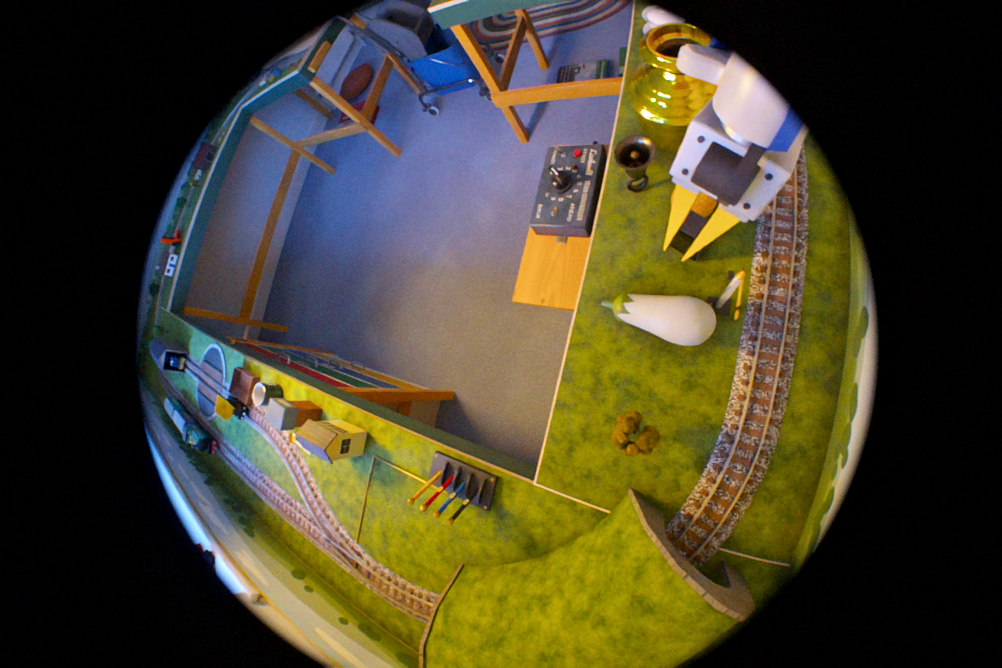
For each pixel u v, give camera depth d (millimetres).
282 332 2401
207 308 2162
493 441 1546
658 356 529
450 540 637
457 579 580
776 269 465
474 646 442
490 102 1864
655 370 528
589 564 456
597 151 651
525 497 587
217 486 1002
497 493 611
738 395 468
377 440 751
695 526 465
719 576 415
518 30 1401
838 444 376
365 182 2234
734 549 439
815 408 422
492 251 1699
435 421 1694
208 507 868
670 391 514
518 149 1725
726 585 381
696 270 521
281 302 2467
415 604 646
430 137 2028
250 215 2302
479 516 619
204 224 1697
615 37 1577
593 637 369
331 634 605
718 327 497
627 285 566
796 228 459
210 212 1711
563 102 1652
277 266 2577
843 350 413
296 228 2537
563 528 551
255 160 2220
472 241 1762
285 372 994
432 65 1644
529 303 724
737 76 169
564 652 379
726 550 444
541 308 1540
